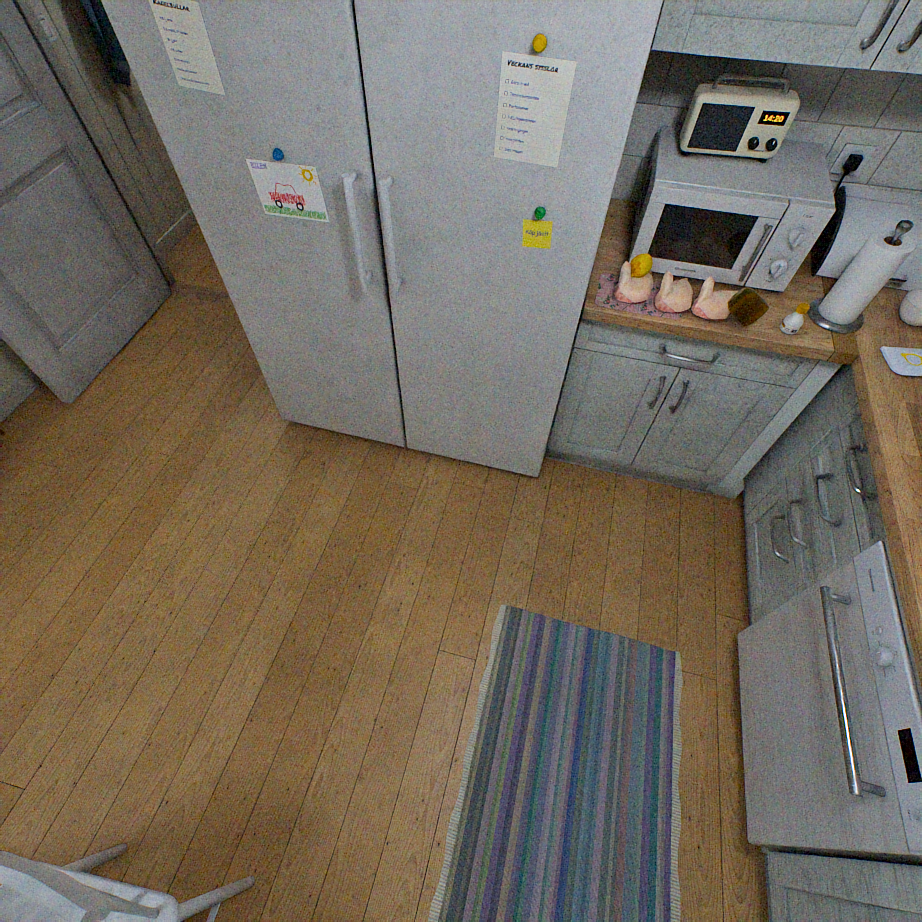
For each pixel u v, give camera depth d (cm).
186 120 137.6
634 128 172.9
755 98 140.0
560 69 107.6
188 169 148.9
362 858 156.0
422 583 203.0
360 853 156.6
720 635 193.8
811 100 156.6
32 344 225.3
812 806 127.3
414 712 177.6
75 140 225.1
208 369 264.4
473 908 149.7
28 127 206.8
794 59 124.4
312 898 151.0
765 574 181.1
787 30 120.9
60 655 186.8
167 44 124.1
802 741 135.9
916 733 102.3
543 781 166.7
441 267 152.5
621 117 111.5
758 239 149.4
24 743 171.8
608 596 201.3
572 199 127.4
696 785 167.6
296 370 209.3
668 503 224.9
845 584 132.4
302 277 169.4
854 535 138.0
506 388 186.0
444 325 169.9
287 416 238.2
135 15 121.2
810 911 126.9
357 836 158.8
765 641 164.0
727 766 170.7
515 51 107.2
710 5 121.3
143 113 281.3
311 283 170.5
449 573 205.5
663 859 156.6
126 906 100.0
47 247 223.6
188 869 154.4
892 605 115.1
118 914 114.5
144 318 279.8
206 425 244.6
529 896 151.4
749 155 150.0
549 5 100.4
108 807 162.5
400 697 180.1
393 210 142.0
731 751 173.0
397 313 171.1
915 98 151.1
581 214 129.7
